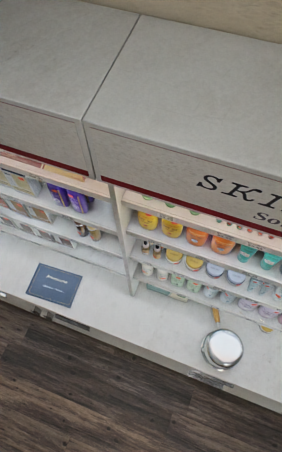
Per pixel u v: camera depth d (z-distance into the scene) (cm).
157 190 76.0
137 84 67.8
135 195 101.4
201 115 64.0
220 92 66.1
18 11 78.3
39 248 199.0
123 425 237.6
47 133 72.6
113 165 73.8
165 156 64.6
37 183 127.4
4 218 166.9
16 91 68.3
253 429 233.6
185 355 172.4
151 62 70.1
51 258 196.2
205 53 70.5
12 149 84.2
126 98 66.4
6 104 69.0
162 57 70.6
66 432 237.2
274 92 65.6
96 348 258.8
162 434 234.5
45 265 193.2
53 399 245.9
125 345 219.9
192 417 237.9
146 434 234.9
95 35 74.0
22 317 270.3
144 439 233.7
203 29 73.5
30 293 187.0
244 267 111.9
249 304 143.7
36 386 249.8
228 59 69.6
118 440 234.1
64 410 242.7
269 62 68.8
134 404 242.6
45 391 248.2
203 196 71.4
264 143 60.9
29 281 191.2
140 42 72.6
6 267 195.0
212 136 61.9
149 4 74.3
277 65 68.4
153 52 71.2
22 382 251.2
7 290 189.6
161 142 61.9
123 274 165.0
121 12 76.8
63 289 187.2
